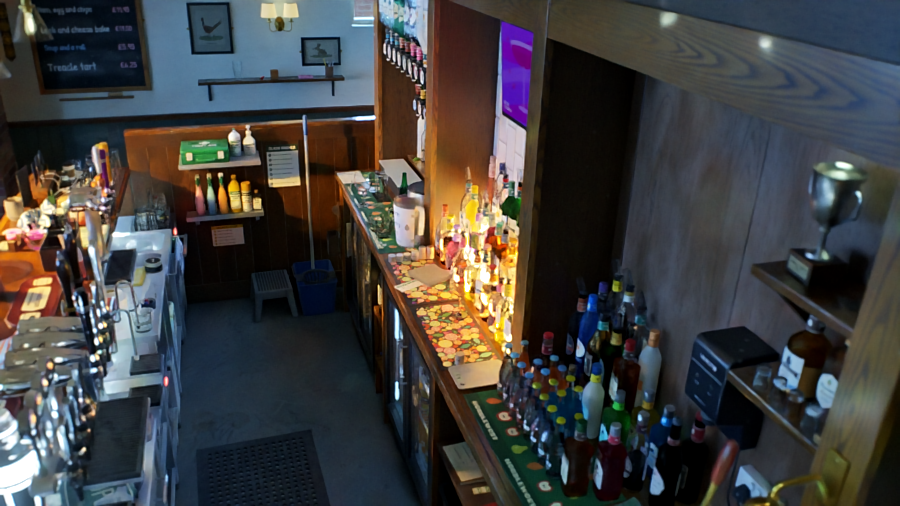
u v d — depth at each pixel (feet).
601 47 6.148
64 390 8.303
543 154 7.657
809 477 4.002
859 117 3.704
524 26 7.630
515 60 10.078
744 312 6.312
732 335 6.166
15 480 5.598
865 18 3.627
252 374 14.552
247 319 16.496
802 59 4.032
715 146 6.468
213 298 17.168
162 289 11.757
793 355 5.216
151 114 21.364
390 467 12.239
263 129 15.912
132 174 15.494
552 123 7.551
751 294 6.202
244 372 14.605
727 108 6.260
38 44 19.700
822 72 3.905
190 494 11.500
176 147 15.545
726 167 6.352
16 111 20.229
